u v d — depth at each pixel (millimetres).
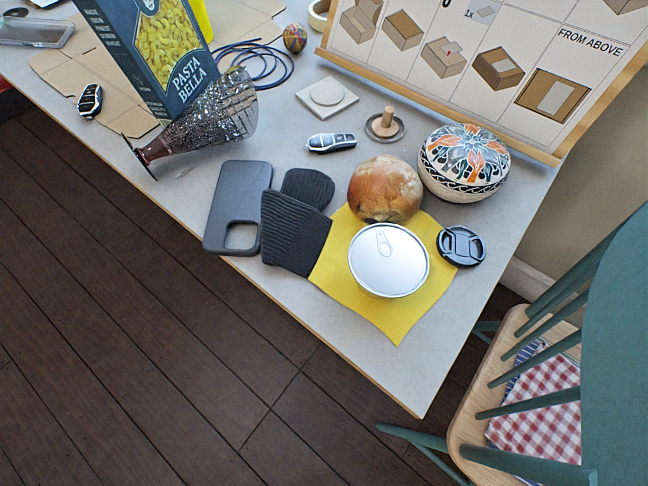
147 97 417
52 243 1253
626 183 682
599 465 213
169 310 1134
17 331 1086
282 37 572
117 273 1191
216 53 591
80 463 905
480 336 909
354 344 339
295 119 509
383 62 518
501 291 1158
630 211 717
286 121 506
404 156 470
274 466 903
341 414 966
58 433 941
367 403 981
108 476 891
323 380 1012
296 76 562
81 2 322
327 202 414
